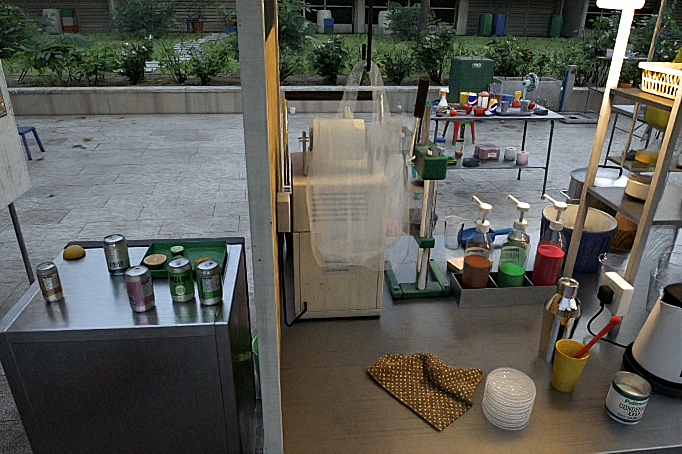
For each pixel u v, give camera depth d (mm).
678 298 1093
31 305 1341
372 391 1128
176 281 1332
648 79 1237
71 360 1293
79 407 1361
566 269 1549
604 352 1264
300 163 1349
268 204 701
